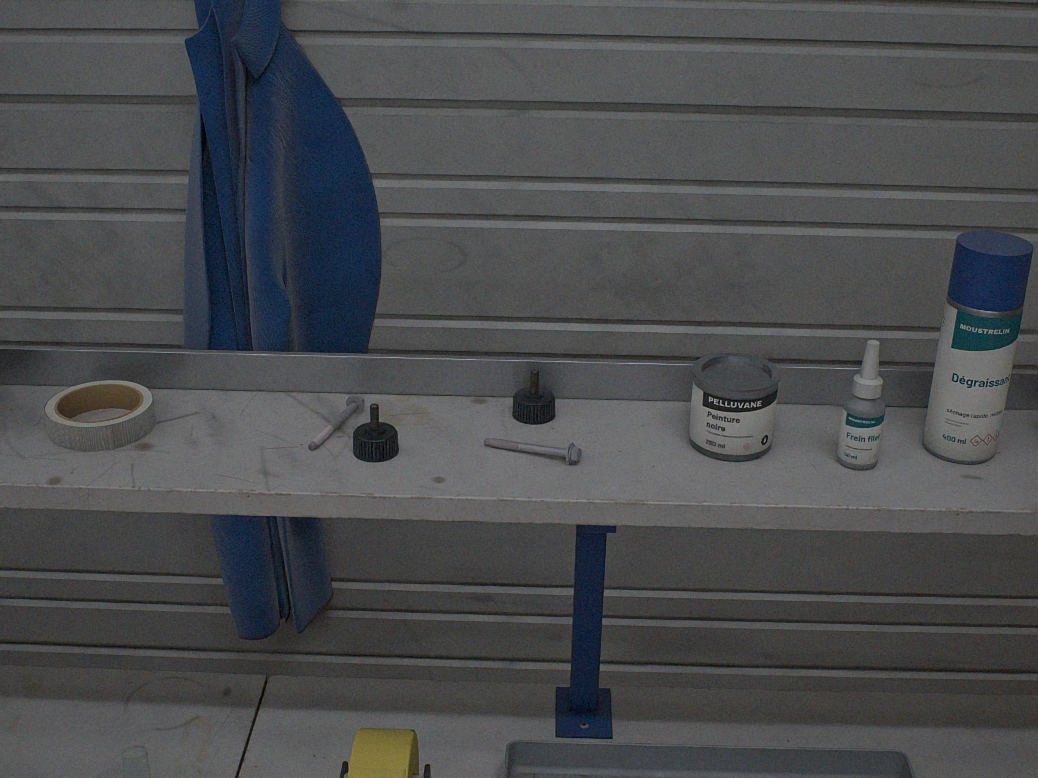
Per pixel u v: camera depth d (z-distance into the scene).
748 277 1.825
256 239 1.697
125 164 1.783
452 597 2.075
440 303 1.858
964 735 1.383
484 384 1.280
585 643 1.371
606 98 1.723
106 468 1.150
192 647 2.152
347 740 1.369
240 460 1.166
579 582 1.338
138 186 1.796
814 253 1.807
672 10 1.671
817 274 1.820
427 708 1.417
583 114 1.739
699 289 1.835
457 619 2.095
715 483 1.139
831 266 1.814
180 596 2.093
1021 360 1.866
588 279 1.834
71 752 1.344
